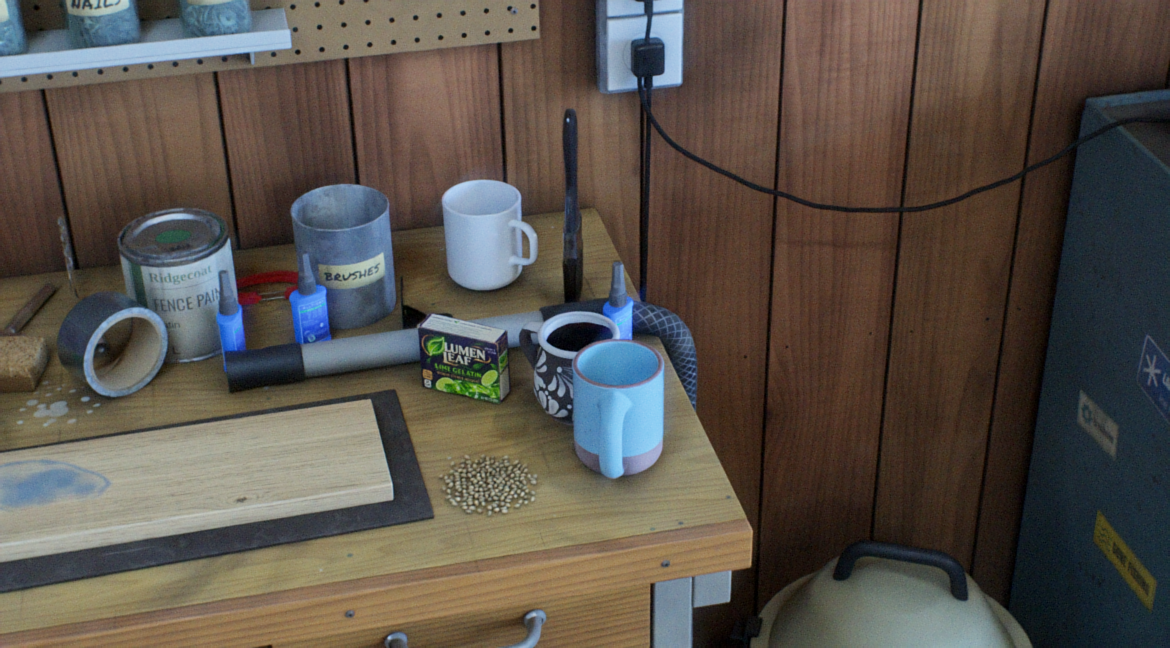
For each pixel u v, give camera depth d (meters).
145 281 1.743
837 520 2.412
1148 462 2.076
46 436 1.685
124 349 1.815
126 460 1.612
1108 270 2.111
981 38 2.066
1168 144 2.028
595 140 2.022
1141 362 2.060
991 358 2.323
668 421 1.693
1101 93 2.143
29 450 1.627
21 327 1.847
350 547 1.538
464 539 1.545
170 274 1.735
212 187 1.945
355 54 1.872
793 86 2.043
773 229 2.146
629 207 2.078
